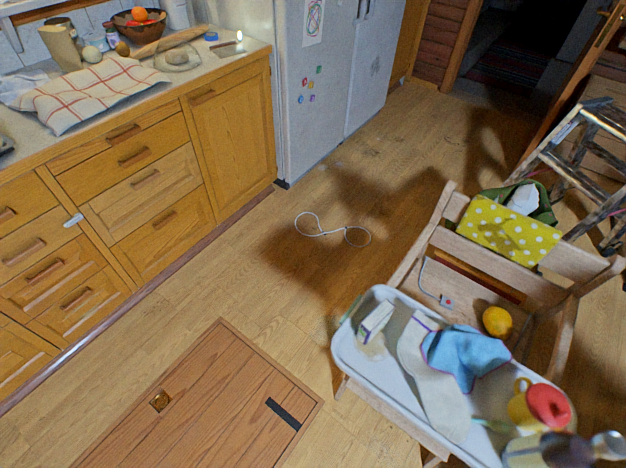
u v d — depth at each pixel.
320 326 1.525
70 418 1.250
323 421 1.273
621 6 1.438
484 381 0.661
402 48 2.612
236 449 1.206
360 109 2.286
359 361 0.681
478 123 2.689
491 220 0.810
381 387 0.649
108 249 1.244
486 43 3.837
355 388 1.108
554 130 1.496
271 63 1.487
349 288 1.659
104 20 1.351
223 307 1.574
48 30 1.066
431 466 1.143
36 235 0.999
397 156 2.370
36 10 1.149
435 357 0.639
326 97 1.843
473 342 0.686
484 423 0.598
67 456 1.171
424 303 0.992
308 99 1.708
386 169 2.271
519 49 3.744
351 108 2.165
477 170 2.293
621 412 1.311
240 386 1.348
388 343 0.707
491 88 3.098
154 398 1.322
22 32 1.159
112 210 1.182
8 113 1.007
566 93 1.768
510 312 0.979
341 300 1.615
